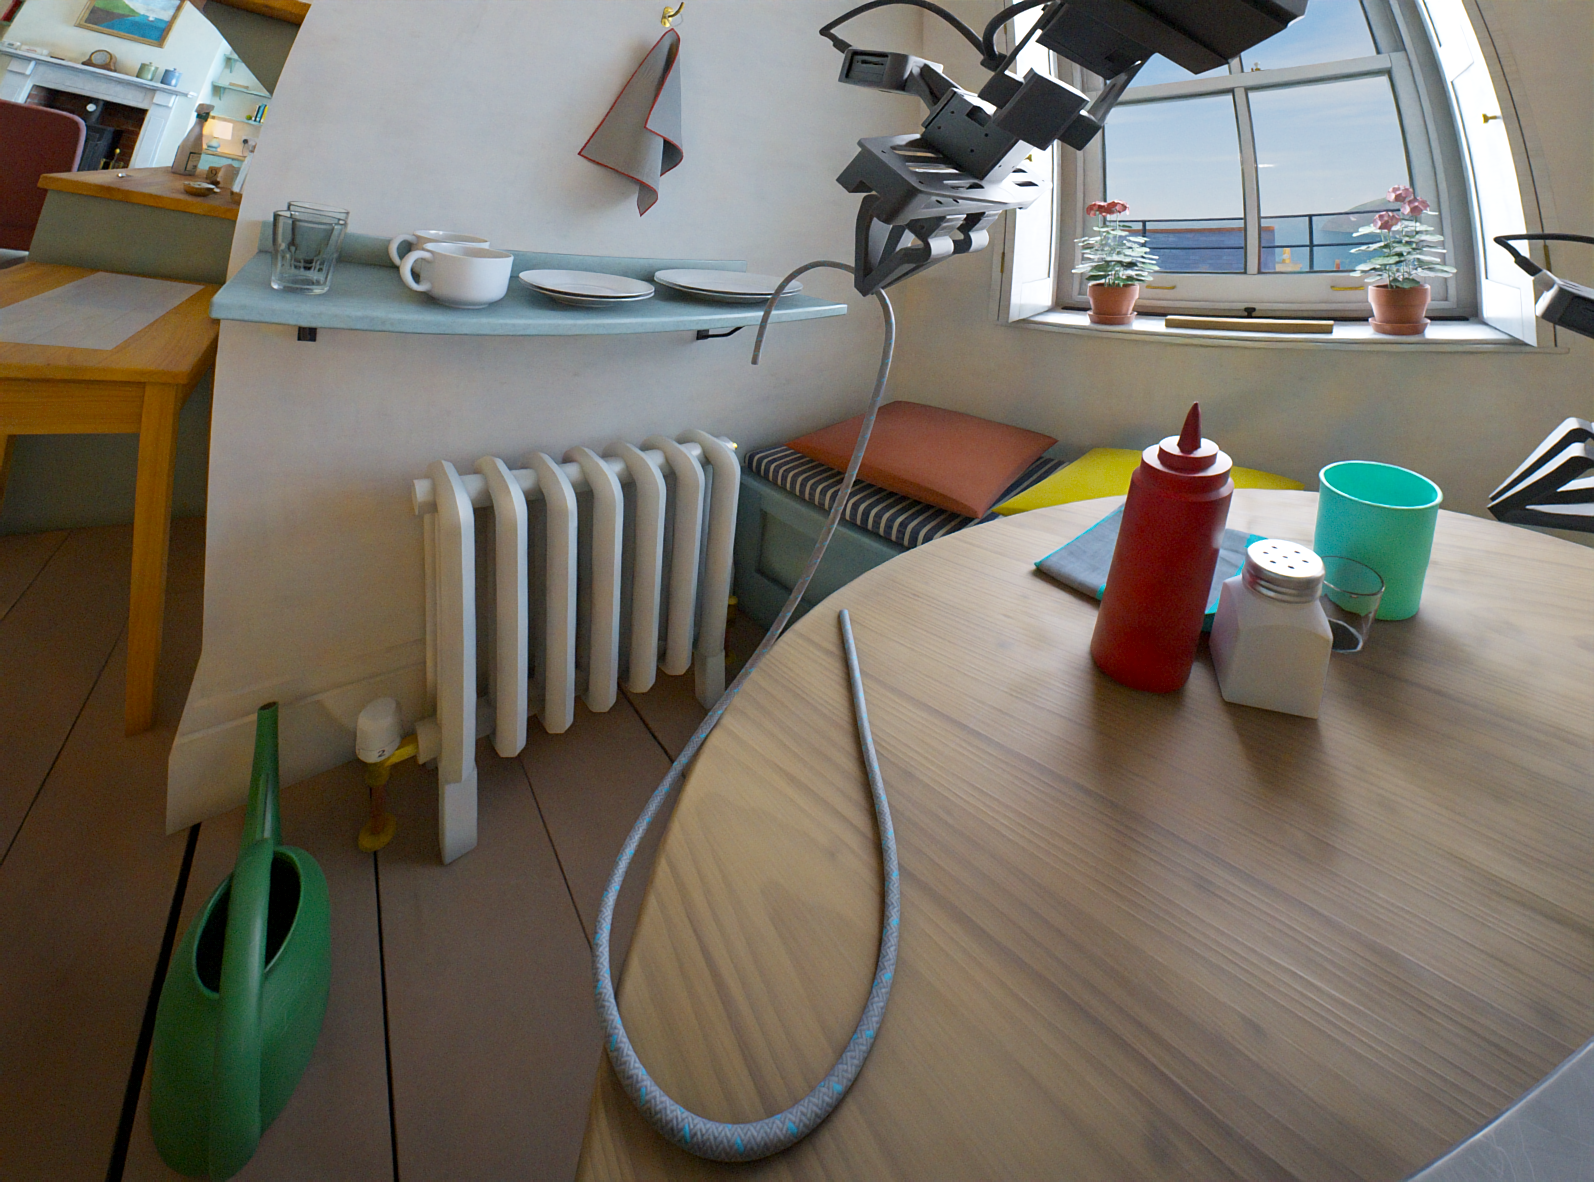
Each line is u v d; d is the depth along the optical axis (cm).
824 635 17.3
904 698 12.7
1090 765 8.4
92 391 28.3
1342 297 70.3
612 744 29.2
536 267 64.2
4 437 30.7
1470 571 13.5
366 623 30.2
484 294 41.8
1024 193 26.0
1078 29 21.6
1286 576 12.7
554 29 75.0
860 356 105.0
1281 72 94.2
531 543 42.5
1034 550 25.7
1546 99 46.6
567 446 58.8
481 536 39.4
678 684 40.9
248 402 34.3
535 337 62.0
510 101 68.3
